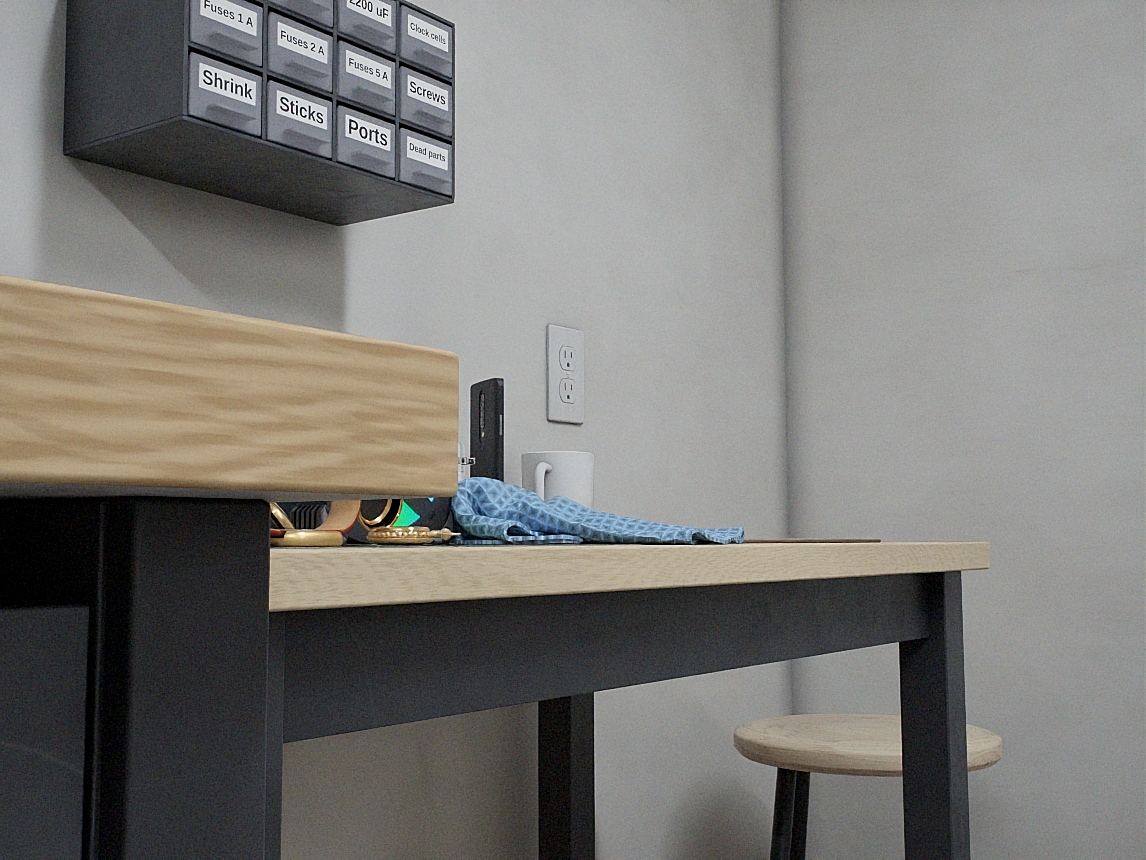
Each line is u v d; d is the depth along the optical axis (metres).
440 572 0.612
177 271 1.134
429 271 1.395
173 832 0.298
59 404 0.232
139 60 0.999
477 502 0.852
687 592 0.855
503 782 1.447
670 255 1.791
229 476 0.261
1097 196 1.788
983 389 1.862
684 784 1.746
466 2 1.469
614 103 1.699
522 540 0.810
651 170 1.763
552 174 1.582
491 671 0.692
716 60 1.924
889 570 1.031
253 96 1.015
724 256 1.912
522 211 1.530
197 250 1.152
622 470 1.669
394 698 0.633
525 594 0.663
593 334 1.633
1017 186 1.854
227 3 1.000
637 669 0.803
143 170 1.095
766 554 0.870
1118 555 1.741
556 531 0.832
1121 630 1.733
